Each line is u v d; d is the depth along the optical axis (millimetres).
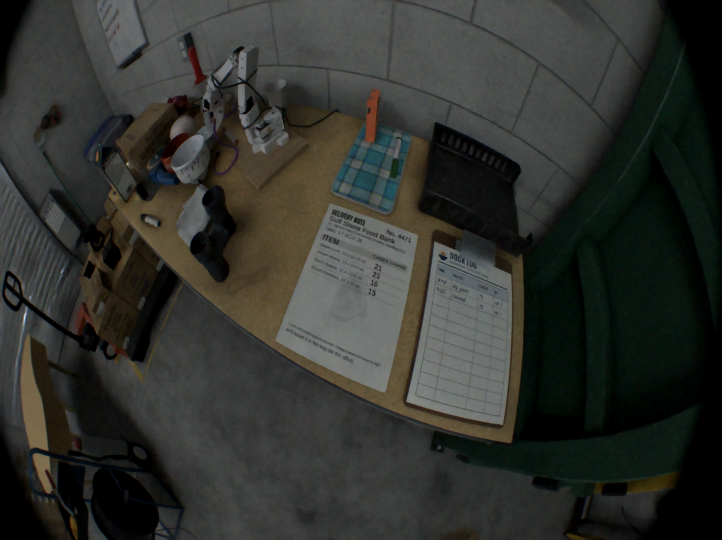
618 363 194
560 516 502
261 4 477
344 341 375
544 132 417
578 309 399
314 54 576
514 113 442
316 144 605
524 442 371
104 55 697
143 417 902
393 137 613
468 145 560
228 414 1025
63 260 982
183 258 445
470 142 550
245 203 513
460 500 794
